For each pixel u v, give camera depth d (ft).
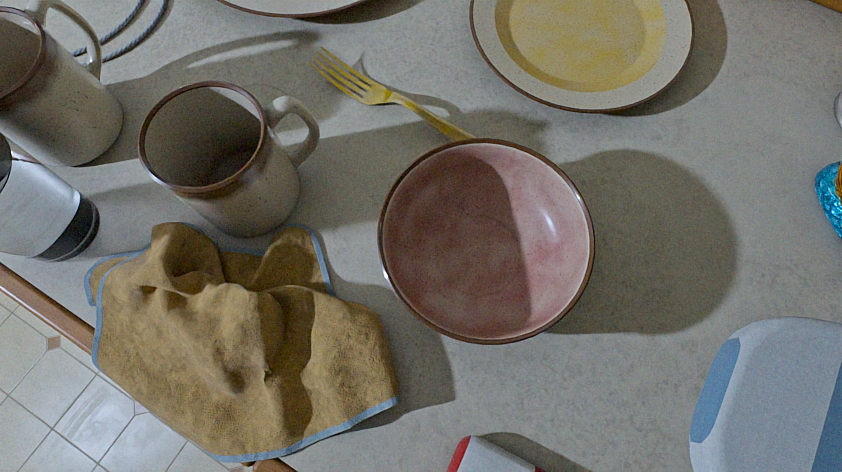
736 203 1.309
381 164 1.343
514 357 1.170
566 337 1.187
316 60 1.396
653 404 1.136
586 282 1.036
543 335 1.188
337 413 1.082
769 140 1.375
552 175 1.142
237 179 0.982
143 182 1.321
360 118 1.393
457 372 1.157
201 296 1.124
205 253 1.172
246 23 1.505
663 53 1.420
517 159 1.172
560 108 1.341
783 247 1.268
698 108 1.409
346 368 1.095
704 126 1.389
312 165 1.341
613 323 1.199
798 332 0.843
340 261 1.249
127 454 3.803
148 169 0.982
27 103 1.088
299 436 1.097
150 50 1.468
